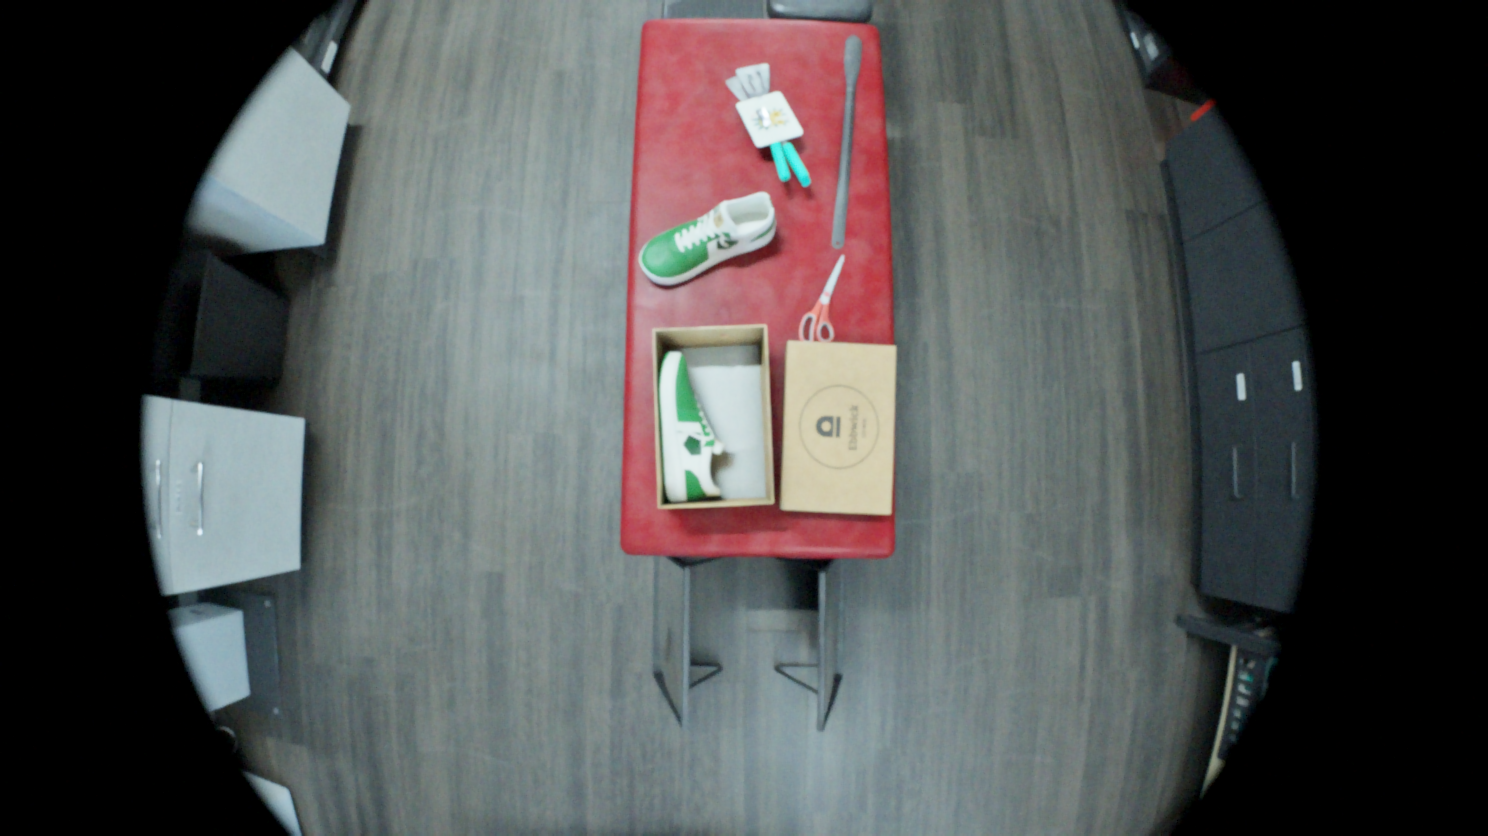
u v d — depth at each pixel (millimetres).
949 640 1474
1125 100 1590
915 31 1600
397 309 1535
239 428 1169
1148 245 1554
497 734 1454
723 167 1108
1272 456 1143
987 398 1520
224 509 1117
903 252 1548
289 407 1515
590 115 1576
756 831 1437
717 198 1104
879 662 1470
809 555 1064
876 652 1472
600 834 1435
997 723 1458
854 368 1039
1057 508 1499
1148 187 1568
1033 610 1480
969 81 1588
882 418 1032
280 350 1504
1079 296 1541
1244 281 1218
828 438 1030
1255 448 1206
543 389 1519
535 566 1487
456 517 1495
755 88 1109
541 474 1504
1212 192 1297
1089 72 1596
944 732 1457
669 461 981
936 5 1609
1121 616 1478
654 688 1465
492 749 1451
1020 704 1461
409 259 1545
